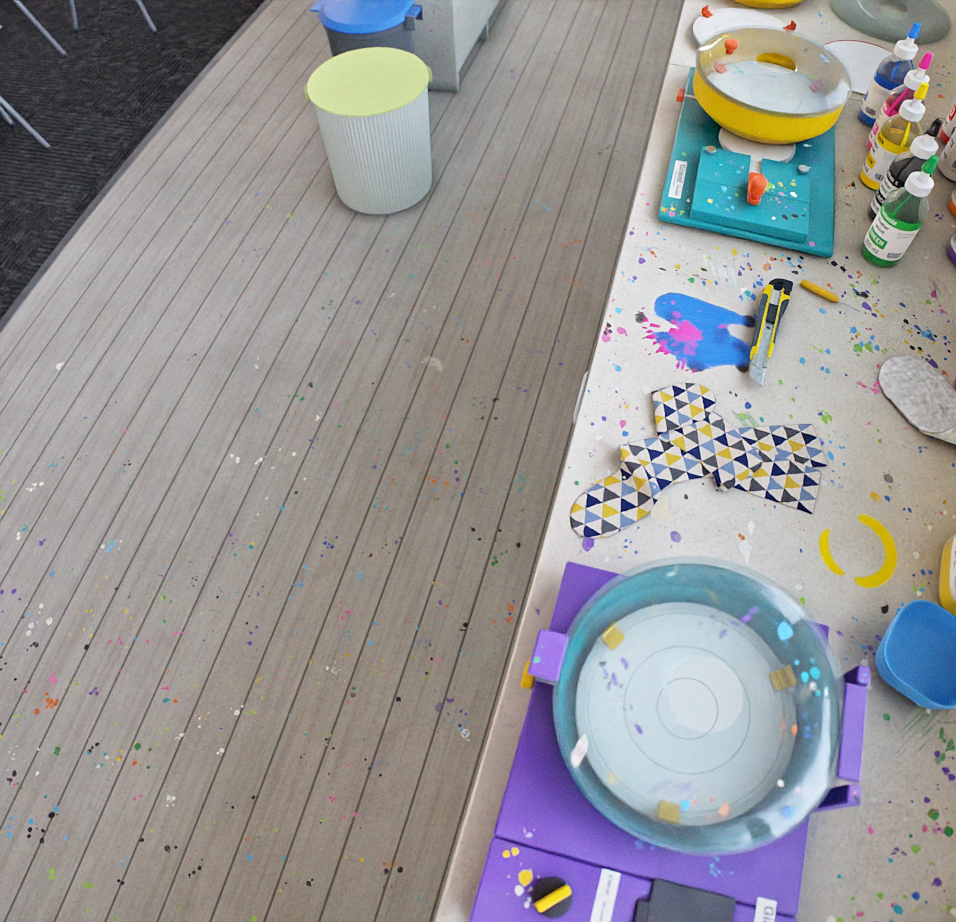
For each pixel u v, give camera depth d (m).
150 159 2.328
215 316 1.968
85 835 1.332
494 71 2.508
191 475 1.725
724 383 0.895
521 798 0.634
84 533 1.655
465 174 2.225
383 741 1.420
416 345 1.896
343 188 2.101
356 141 1.901
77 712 1.451
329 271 2.035
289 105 2.443
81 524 1.667
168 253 2.098
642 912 0.581
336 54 2.134
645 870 0.601
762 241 1.002
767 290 0.946
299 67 2.563
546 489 1.684
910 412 0.861
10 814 1.349
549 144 2.291
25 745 1.417
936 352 0.915
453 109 2.397
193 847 1.323
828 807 0.567
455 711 1.447
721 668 0.644
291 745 1.418
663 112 1.168
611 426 0.868
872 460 0.838
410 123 1.907
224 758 1.406
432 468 1.718
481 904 0.592
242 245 2.101
